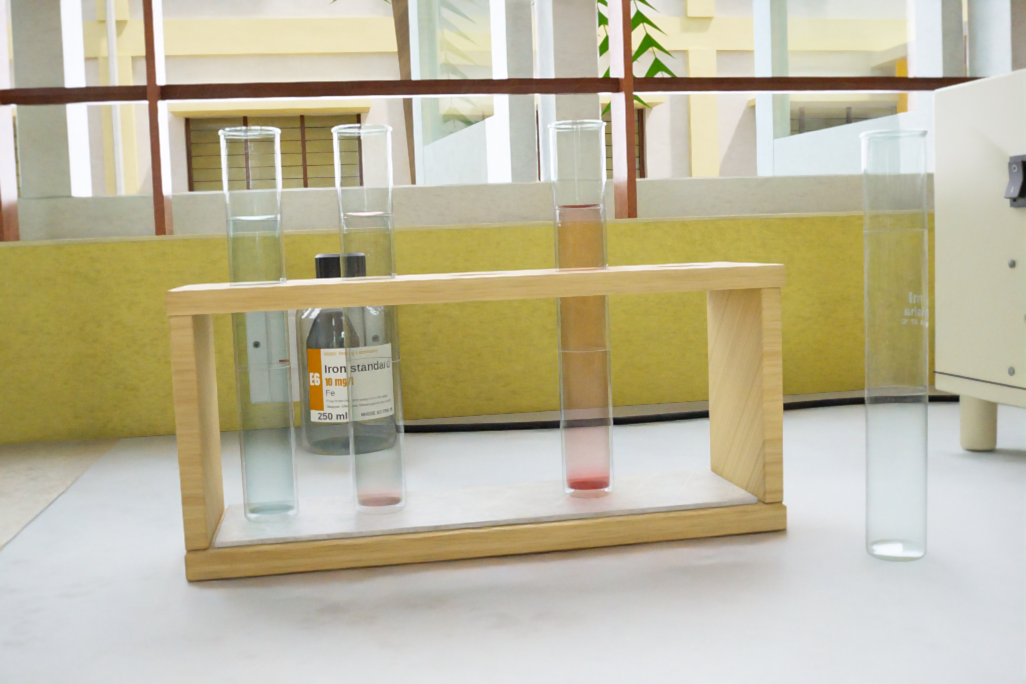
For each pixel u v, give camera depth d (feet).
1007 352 1.924
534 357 2.847
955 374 2.085
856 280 2.989
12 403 2.626
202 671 1.137
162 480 2.125
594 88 2.865
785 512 1.590
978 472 1.919
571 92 2.861
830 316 2.984
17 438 2.635
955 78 3.049
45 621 1.307
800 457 2.118
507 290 1.489
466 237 2.789
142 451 2.453
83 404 2.657
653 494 1.648
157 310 2.669
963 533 1.537
